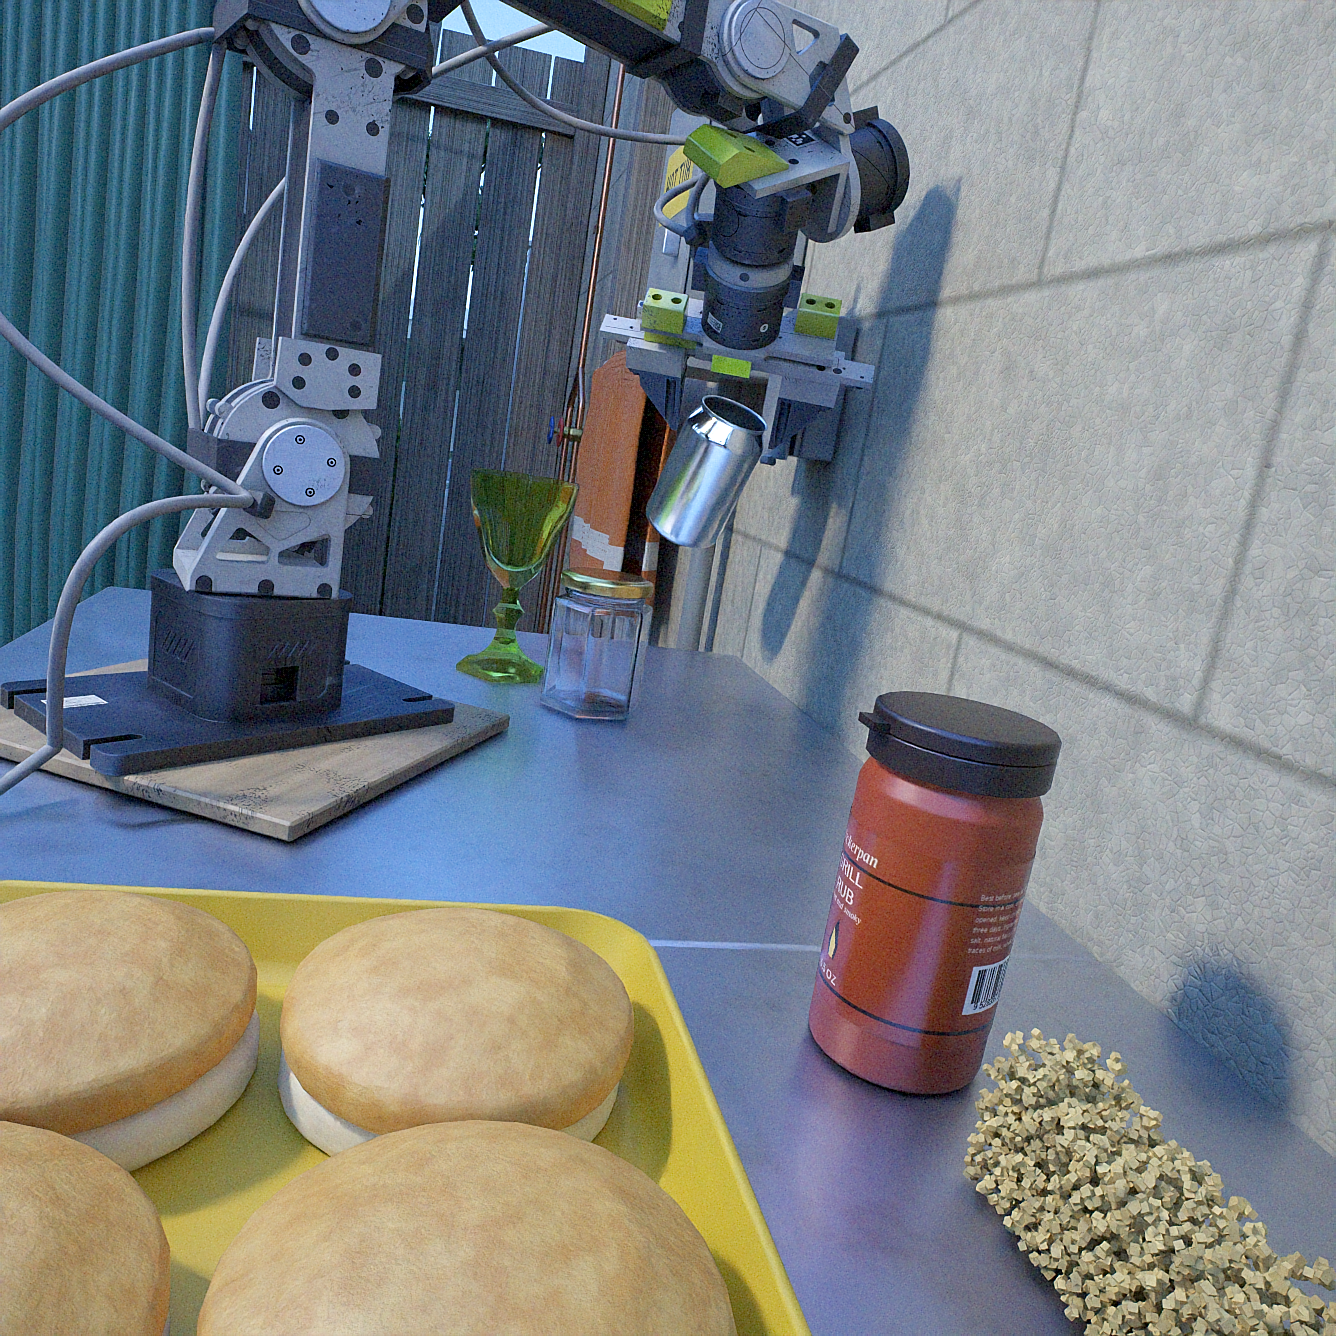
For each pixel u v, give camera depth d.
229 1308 0.180
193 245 0.543
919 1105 0.336
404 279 2.562
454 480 2.706
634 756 0.654
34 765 0.444
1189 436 0.455
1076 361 0.542
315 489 0.531
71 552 1.497
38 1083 0.229
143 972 0.259
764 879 0.496
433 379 2.634
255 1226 0.199
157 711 0.531
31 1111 0.226
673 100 0.644
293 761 0.520
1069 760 0.513
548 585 2.397
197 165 0.534
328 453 0.529
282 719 0.550
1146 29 0.512
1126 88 0.523
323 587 0.549
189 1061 0.250
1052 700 0.532
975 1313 0.254
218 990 0.270
